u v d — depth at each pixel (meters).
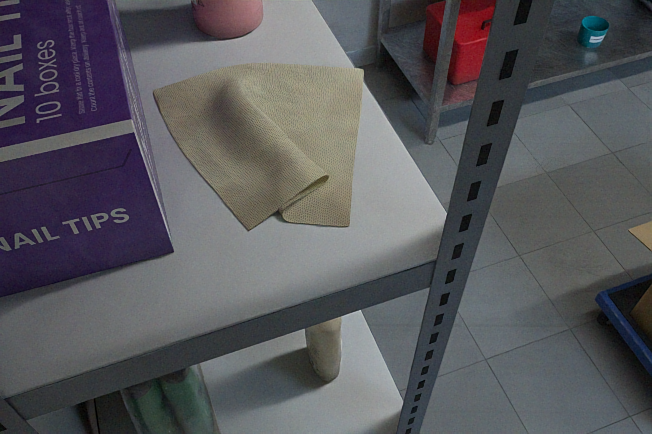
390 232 0.541
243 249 0.531
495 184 0.463
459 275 0.552
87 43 0.484
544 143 2.535
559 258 2.182
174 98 0.652
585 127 2.591
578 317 2.036
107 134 0.420
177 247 0.534
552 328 2.012
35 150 0.411
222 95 0.628
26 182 0.425
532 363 1.937
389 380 0.905
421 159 2.487
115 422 0.870
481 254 2.196
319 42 0.712
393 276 0.517
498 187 2.390
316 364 0.871
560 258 2.182
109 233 0.487
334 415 0.873
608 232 2.251
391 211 0.556
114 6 0.618
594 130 2.580
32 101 0.442
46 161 0.417
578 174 2.428
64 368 0.465
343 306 0.525
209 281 0.512
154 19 0.743
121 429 0.864
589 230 2.257
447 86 2.456
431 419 1.830
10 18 0.505
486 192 0.466
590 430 1.806
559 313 2.047
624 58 2.557
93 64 0.467
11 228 0.451
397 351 1.968
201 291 0.506
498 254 2.196
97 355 0.471
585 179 2.412
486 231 2.259
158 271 0.518
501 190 2.381
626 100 2.693
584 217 2.295
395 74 2.819
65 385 0.465
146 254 0.520
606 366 1.929
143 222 0.490
